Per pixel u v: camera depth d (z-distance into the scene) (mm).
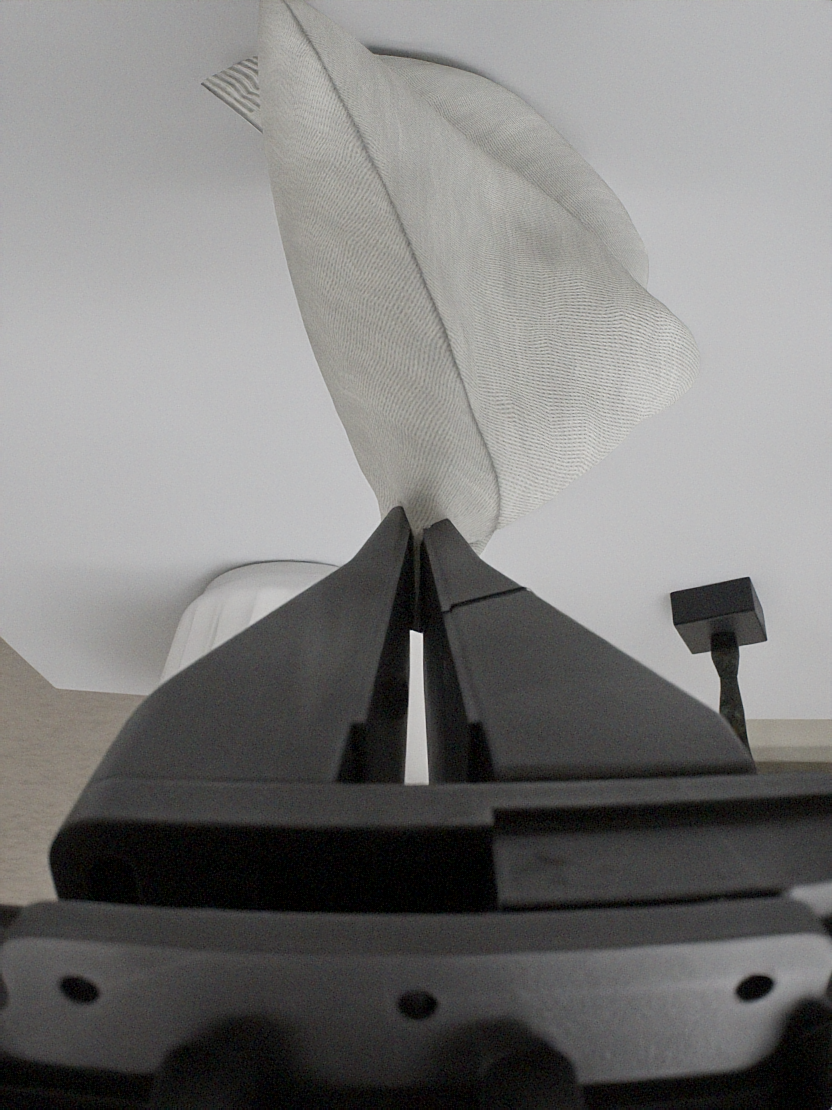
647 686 73
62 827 54
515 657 79
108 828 54
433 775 110
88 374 356
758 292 295
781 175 250
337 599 93
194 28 219
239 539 475
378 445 130
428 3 211
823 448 372
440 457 123
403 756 116
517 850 53
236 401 369
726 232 273
